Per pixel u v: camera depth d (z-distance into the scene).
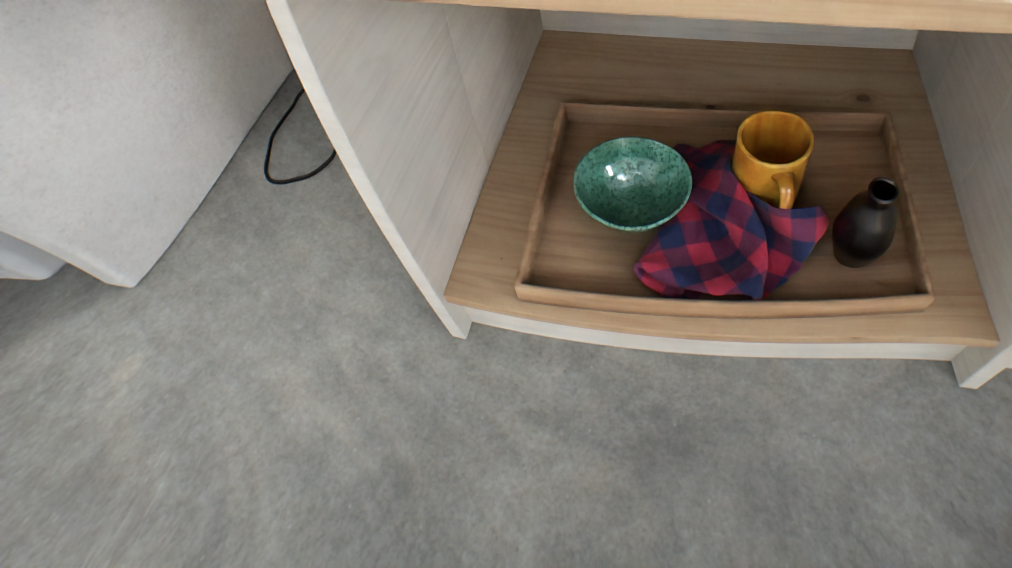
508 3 0.285
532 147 0.752
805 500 0.463
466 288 0.581
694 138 0.740
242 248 0.731
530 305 0.563
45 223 0.572
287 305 0.659
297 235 0.760
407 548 0.452
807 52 0.867
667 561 0.436
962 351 0.530
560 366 0.605
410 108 0.512
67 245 0.594
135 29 0.673
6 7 0.528
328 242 0.753
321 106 0.389
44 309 0.662
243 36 0.923
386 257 0.737
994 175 0.528
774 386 0.560
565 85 0.845
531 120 0.792
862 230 0.510
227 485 0.498
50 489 0.523
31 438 0.557
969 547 0.441
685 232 0.604
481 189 0.698
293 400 0.555
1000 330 0.470
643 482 0.485
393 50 0.479
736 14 0.265
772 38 0.885
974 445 0.489
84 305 0.659
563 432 0.534
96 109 0.616
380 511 0.472
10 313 0.665
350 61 0.413
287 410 0.546
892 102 0.763
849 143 0.706
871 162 0.675
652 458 0.505
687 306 0.524
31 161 0.556
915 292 0.517
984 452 0.485
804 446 0.500
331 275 0.706
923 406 0.518
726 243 0.599
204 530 0.478
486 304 0.564
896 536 0.443
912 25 0.251
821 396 0.541
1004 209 0.495
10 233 0.577
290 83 1.051
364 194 0.452
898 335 0.487
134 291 0.669
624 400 0.564
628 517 0.461
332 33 0.388
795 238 0.558
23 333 0.642
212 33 0.840
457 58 0.619
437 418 0.545
